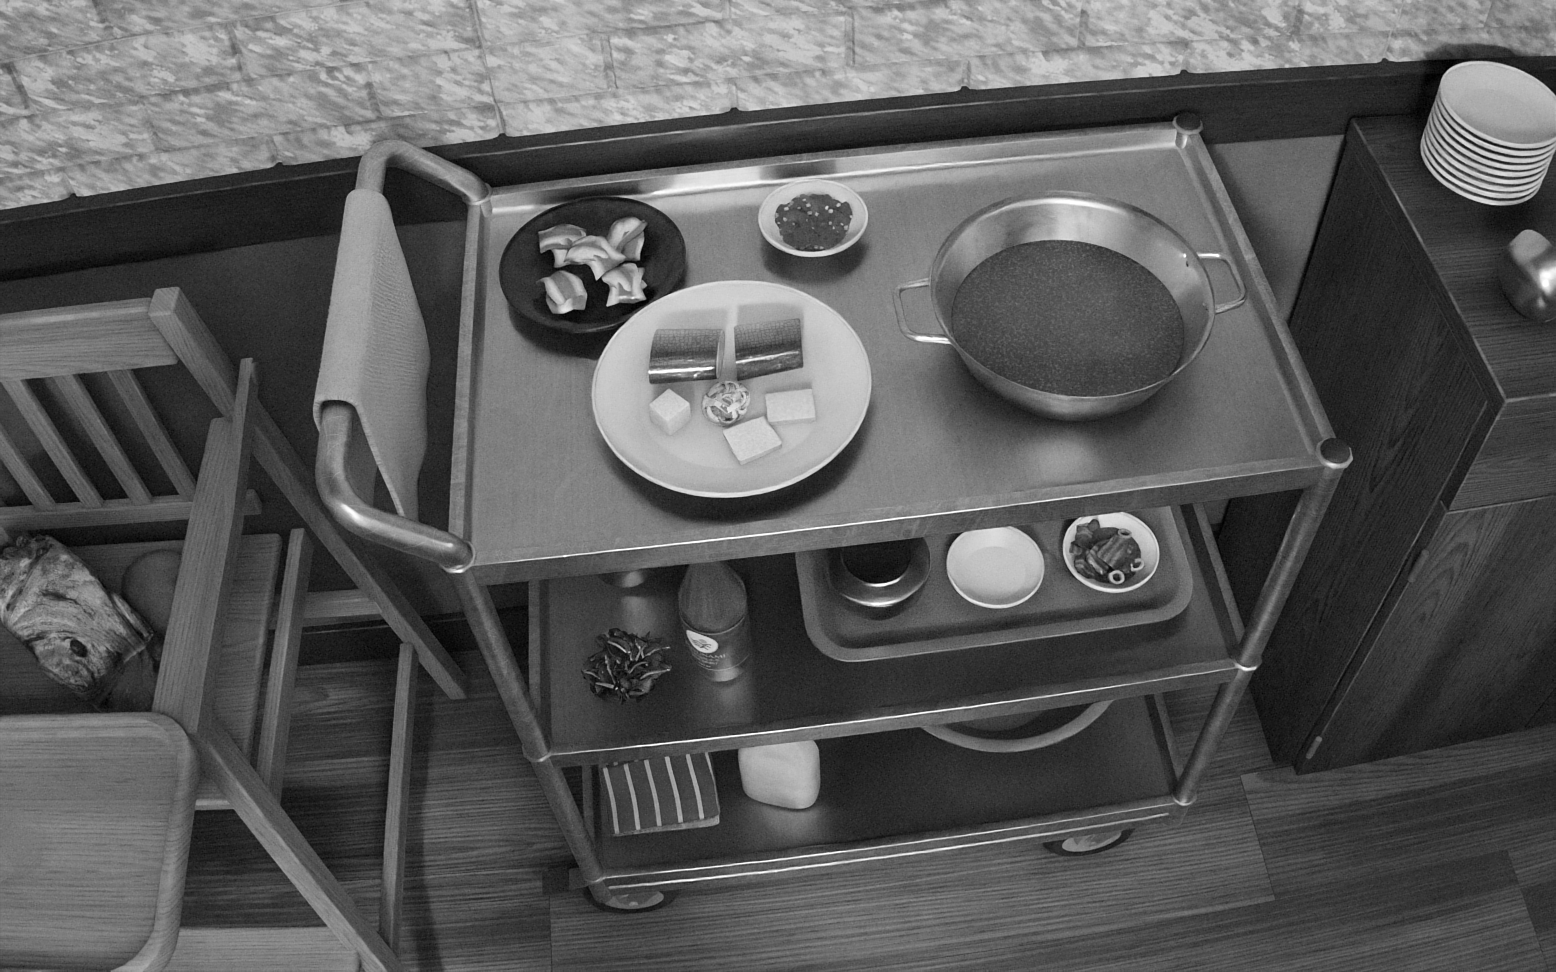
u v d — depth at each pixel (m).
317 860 1.346
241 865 1.785
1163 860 1.773
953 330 1.191
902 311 1.155
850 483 1.118
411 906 1.753
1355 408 1.483
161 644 1.373
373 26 1.210
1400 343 1.357
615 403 1.156
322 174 1.305
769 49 1.289
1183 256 1.196
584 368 1.203
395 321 1.190
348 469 1.116
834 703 1.357
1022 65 1.338
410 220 1.363
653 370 1.154
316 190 1.317
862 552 1.384
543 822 1.831
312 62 1.229
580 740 1.336
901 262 1.274
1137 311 1.201
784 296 1.223
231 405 1.305
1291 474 1.094
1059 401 1.104
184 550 1.233
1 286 1.372
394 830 1.612
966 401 1.169
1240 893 1.737
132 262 1.376
